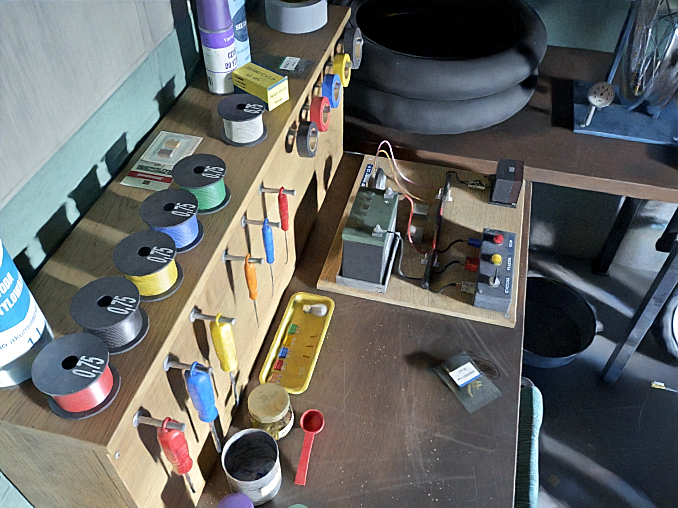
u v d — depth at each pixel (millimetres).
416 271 1176
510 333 1092
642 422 1911
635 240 2272
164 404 697
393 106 1452
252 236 896
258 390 917
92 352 575
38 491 731
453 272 1176
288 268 1141
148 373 615
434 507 877
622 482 1778
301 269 1192
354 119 1550
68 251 729
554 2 1748
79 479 661
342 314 1117
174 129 904
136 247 671
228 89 962
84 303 616
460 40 1827
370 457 928
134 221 766
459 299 1129
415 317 1114
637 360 2071
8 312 541
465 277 1167
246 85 937
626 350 1862
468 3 1762
